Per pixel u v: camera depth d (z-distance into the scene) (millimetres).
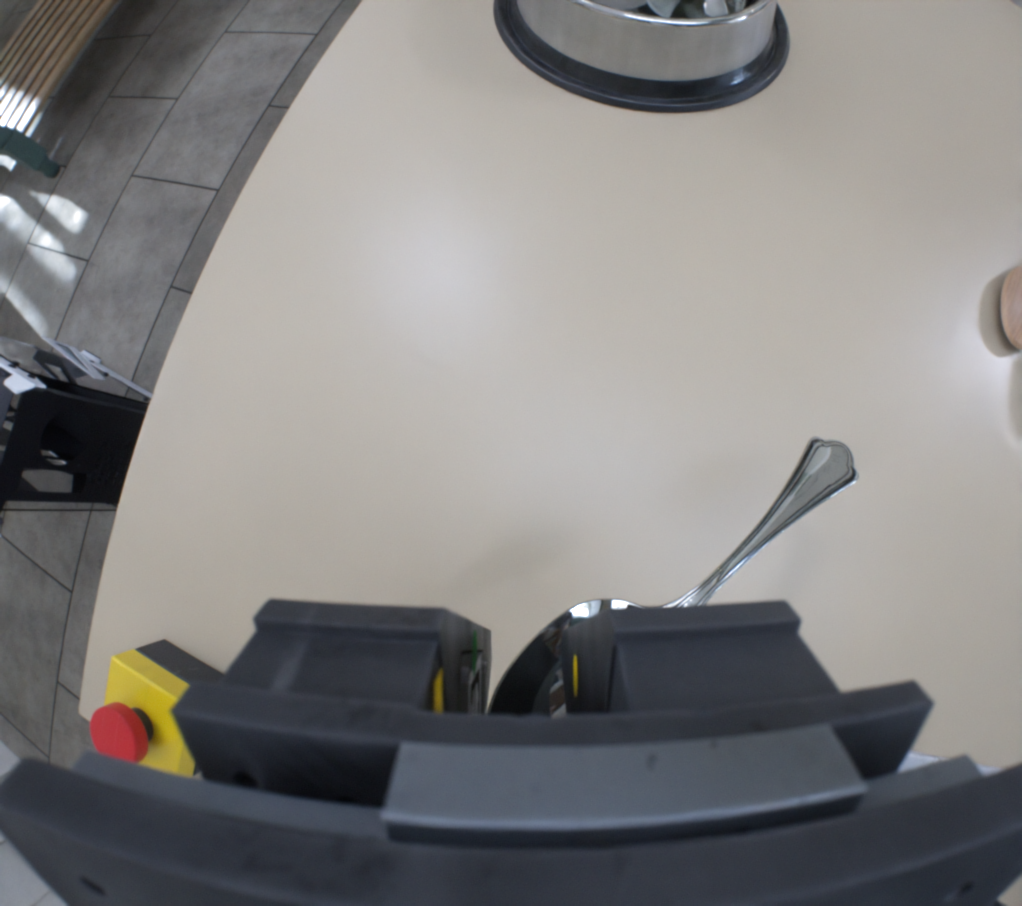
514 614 296
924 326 292
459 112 325
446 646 65
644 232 309
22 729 1111
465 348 310
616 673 59
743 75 307
